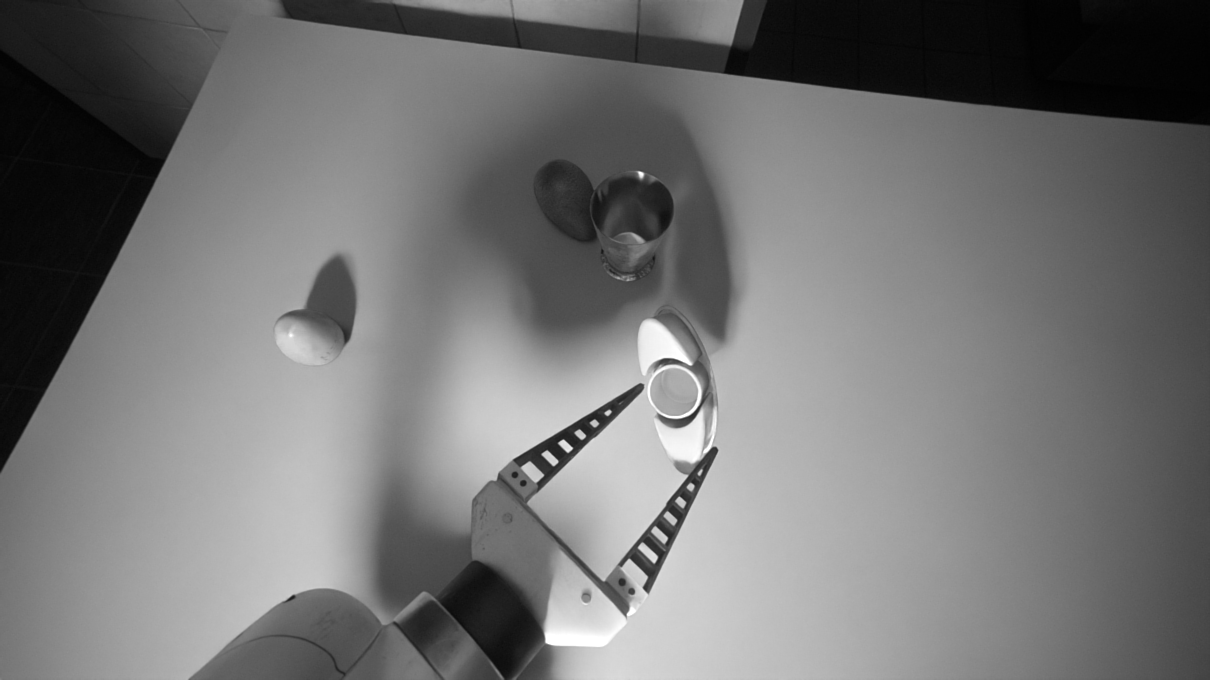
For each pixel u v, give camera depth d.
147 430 0.564
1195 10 1.339
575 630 0.299
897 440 0.568
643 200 0.575
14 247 1.404
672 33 0.848
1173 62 1.471
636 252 0.537
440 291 0.617
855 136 0.693
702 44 0.860
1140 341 0.606
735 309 0.614
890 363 0.595
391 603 0.513
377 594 0.515
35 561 0.524
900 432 0.570
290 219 0.646
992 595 0.521
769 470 0.556
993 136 0.695
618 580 0.326
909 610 0.515
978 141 0.692
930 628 0.511
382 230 0.642
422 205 0.654
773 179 0.671
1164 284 0.629
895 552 0.532
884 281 0.627
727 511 0.543
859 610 0.515
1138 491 0.554
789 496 0.548
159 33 1.029
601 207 0.564
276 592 0.515
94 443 0.559
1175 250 0.643
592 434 0.383
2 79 1.573
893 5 1.709
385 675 0.252
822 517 0.542
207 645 0.501
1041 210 0.660
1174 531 0.542
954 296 0.622
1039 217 0.656
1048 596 0.521
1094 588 0.524
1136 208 0.661
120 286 0.616
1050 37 1.524
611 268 0.621
